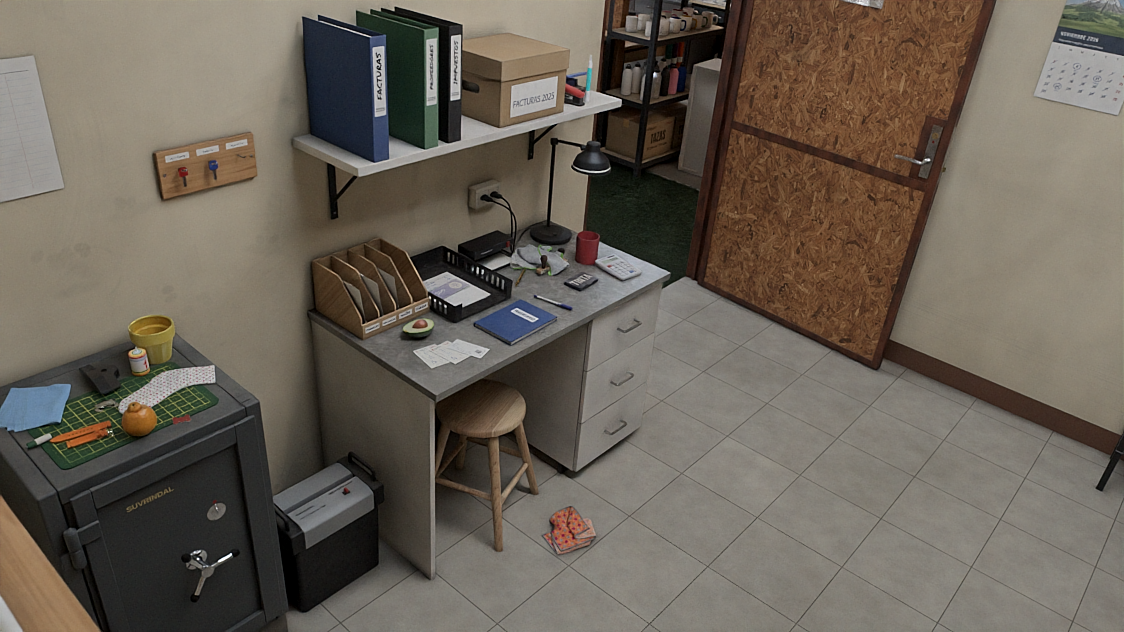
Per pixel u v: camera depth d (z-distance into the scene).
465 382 2.297
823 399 3.661
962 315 3.676
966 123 3.396
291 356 2.576
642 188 5.717
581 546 2.784
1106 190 3.141
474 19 2.605
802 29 3.633
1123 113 3.020
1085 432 3.489
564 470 3.119
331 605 2.513
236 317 2.367
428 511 2.487
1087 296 3.309
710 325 4.154
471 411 2.671
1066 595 2.758
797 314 4.117
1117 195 3.122
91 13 1.779
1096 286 3.275
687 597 2.642
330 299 2.475
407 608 2.525
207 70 2.023
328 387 2.649
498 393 2.765
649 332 3.055
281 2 2.099
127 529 1.826
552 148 3.005
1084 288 3.307
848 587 2.725
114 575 1.846
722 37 6.024
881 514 3.042
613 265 2.931
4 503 0.897
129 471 1.764
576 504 2.974
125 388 1.963
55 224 1.893
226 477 1.982
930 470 3.284
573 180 3.321
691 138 5.967
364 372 2.460
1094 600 2.746
